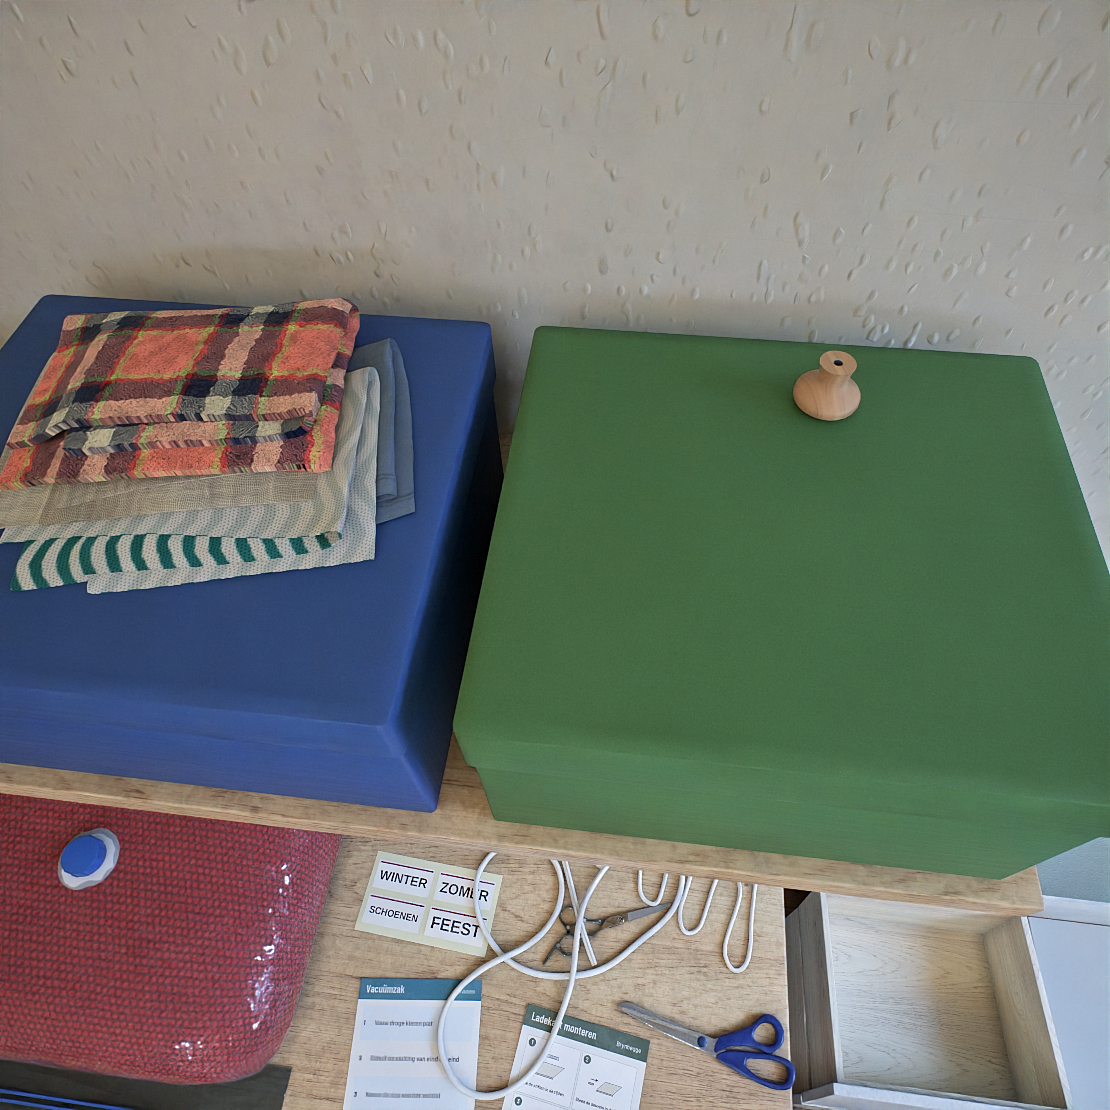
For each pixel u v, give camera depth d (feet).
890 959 4.767
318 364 1.232
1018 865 1.211
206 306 1.485
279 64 1.231
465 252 1.482
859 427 1.274
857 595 1.092
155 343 1.302
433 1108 2.777
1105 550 2.006
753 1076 2.791
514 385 1.762
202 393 1.214
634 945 3.045
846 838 1.199
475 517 1.503
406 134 1.302
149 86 1.286
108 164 1.415
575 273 1.492
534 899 3.170
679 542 1.149
